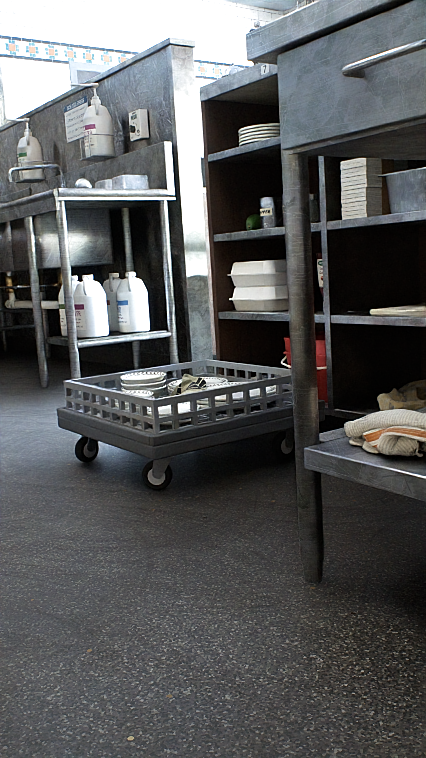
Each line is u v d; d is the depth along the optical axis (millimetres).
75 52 5604
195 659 1035
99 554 1439
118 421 1903
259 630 1104
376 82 960
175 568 1350
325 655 1024
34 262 3495
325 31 1015
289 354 2223
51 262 3589
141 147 3687
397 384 2220
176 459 2108
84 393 2042
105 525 1600
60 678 1008
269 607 1175
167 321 3552
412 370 2253
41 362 3566
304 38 1042
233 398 1931
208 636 1096
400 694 923
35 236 3557
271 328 2597
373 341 2143
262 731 867
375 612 1137
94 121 3718
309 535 1235
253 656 1033
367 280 2105
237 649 1054
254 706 917
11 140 5008
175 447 1750
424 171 1764
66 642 1105
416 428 1071
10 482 1980
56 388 3545
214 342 3715
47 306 4022
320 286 2150
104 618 1173
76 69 5617
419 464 1059
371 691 933
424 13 888
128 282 3431
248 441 2266
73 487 1898
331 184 1992
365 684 949
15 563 1421
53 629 1148
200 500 1729
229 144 2422
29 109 5443
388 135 1013
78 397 2091
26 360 4785
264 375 2508
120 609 1201
